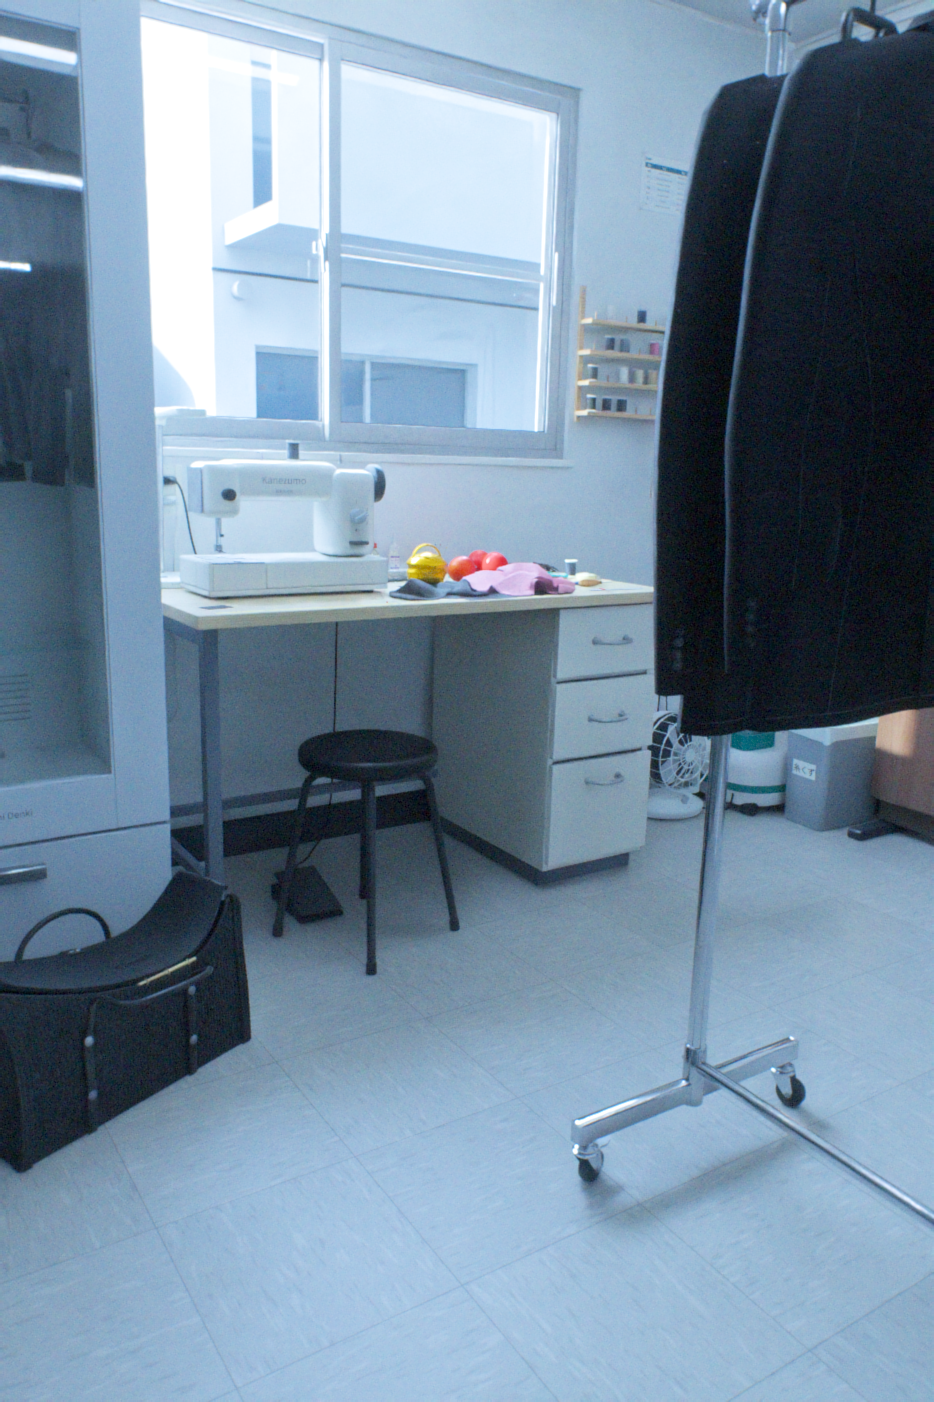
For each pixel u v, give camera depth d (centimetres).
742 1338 134.0
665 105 320.5
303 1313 136.0
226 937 192.5
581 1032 205.5
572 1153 169.2
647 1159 168.2
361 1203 156.5
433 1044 199.8
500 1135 173.2
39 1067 161.3
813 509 115.9
